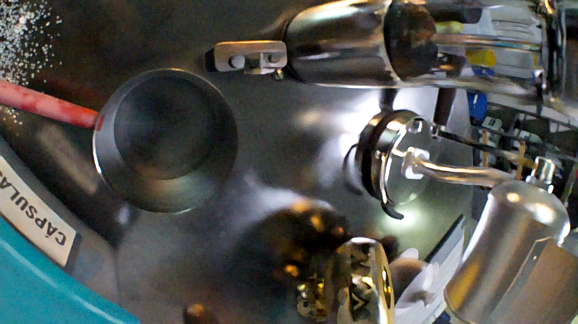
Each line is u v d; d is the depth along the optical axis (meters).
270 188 0.222
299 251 0.265
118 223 0.168
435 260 0.473
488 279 0.144
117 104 0.135
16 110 0.104
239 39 0.168
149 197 0.145
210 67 0.145
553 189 1.710
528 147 1.633
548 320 0.089
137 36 0.135
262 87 0.189
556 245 0.103
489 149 0.186
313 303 0.243
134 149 0.157
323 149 0.235
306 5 0.180
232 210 0.212
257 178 0.213
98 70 0.130
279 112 0.202
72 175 0.141
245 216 0.220
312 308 0.242
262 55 0.130
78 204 0.148
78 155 0.139
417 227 0.381
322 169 0.242
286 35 0.169
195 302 0.225
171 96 0.158
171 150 0.170
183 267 0.207
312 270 0.287
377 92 0.244
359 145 0.255
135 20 0.130
